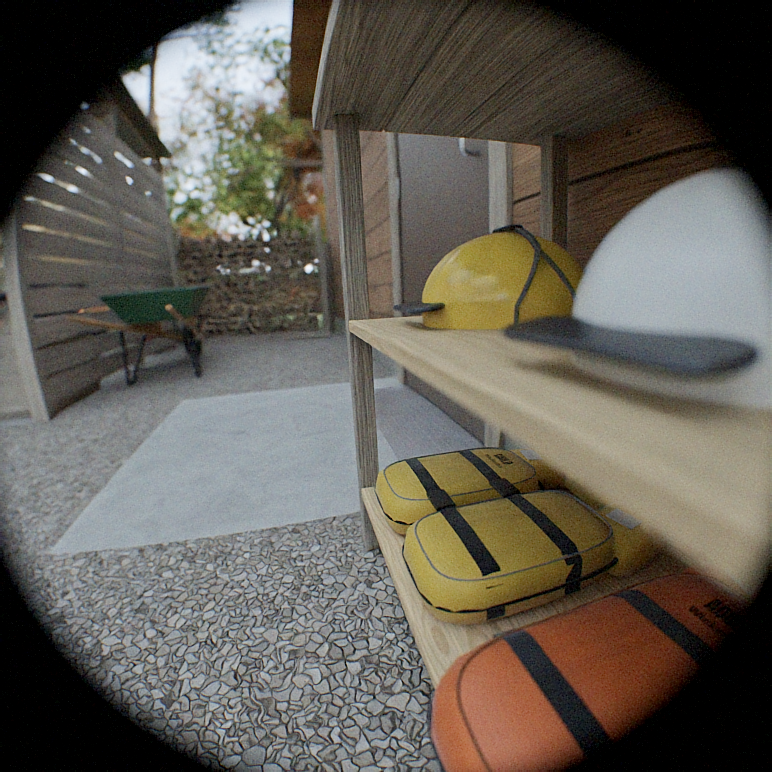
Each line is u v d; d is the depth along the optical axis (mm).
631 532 467
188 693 470
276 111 14584
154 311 2396
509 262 420
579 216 713
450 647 390
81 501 990
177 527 878
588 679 249
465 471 622
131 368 3087
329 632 587
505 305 420
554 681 250
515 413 168
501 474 610
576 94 484
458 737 229
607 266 196
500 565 409
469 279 433
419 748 402
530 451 720
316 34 3472
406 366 329
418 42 371
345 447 1310
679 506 91
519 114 567
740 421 128
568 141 680
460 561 419
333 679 504
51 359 1810
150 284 3437
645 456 108
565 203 692
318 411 1716
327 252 4735
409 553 465
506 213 929
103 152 2431
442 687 272
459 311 440
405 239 1814
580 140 669
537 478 620
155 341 3466
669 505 95
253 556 777
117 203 2729
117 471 1179
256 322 4225
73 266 2076
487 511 510
